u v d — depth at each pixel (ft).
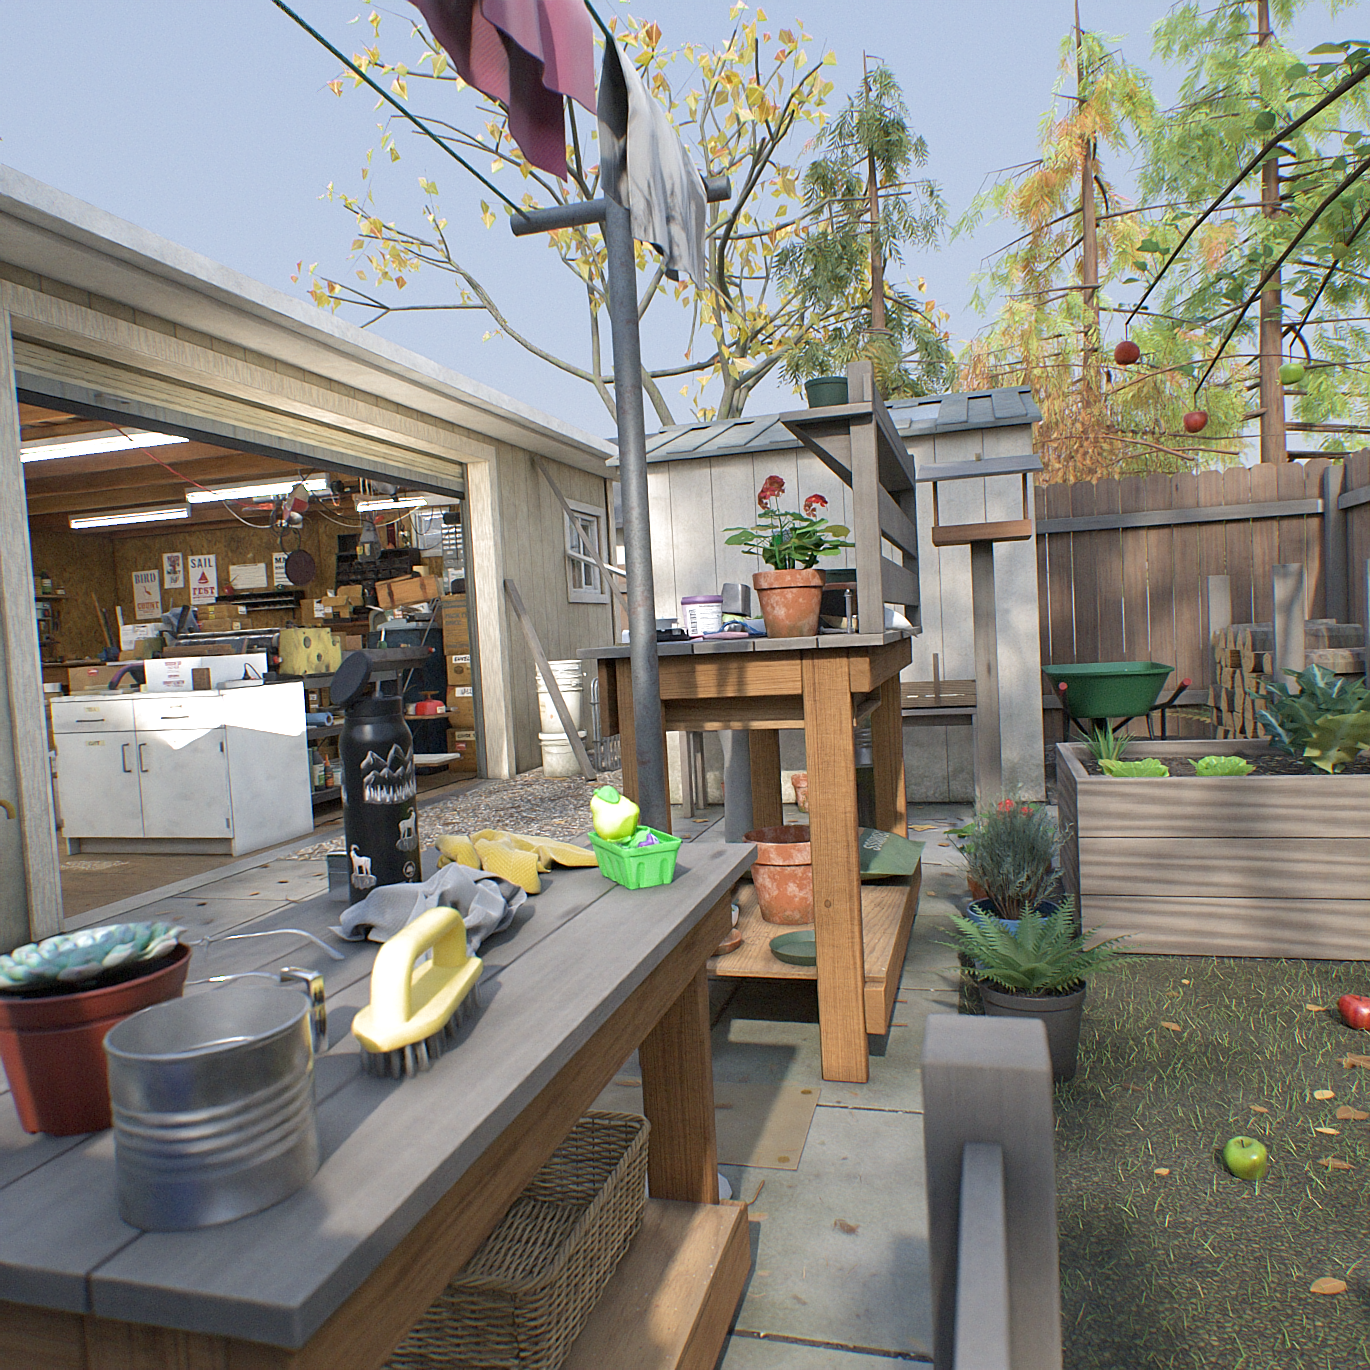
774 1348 4.160
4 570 10.738
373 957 3.122
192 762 14.951
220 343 14.037
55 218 10.139
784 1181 5.404
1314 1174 5.183
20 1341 1.766
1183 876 8.489
